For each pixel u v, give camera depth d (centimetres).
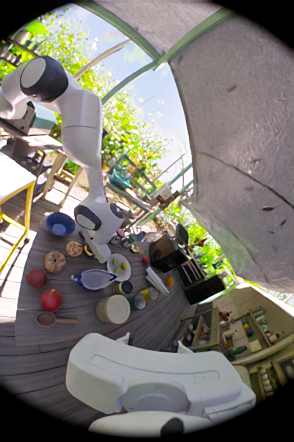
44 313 12.2
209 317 129.4
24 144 47.8
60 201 126.7
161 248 81.3
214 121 77.4
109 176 142.8
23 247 51.8
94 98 11.3
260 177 64.1
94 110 12.9
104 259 35.8
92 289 27.7
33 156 71.9
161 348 61.9
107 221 28.6
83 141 15.4
